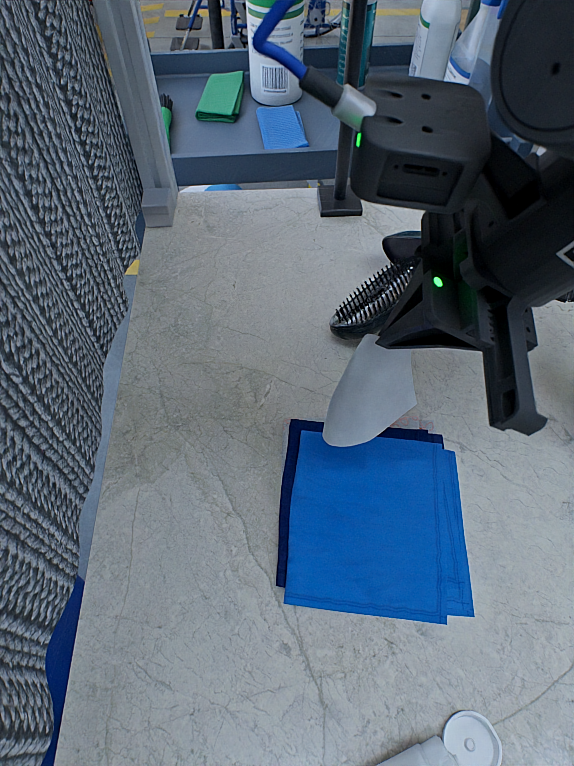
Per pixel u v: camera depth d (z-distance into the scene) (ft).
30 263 1.272
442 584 1.384
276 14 0.523
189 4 11.135
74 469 1.452
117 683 1.271
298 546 1.408
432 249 0.838
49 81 1.442
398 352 1.068
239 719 1.229
